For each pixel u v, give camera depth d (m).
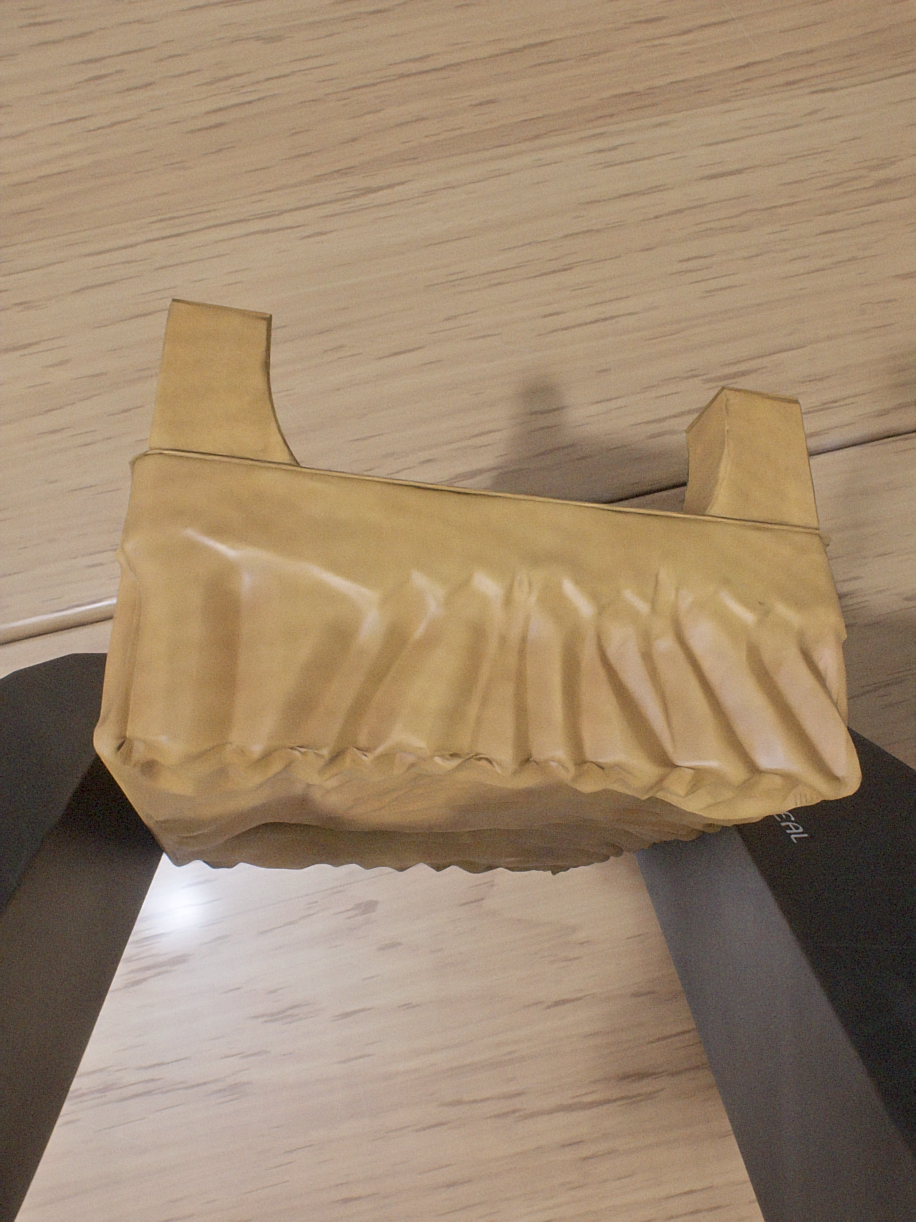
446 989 0.198
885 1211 0.055
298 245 0.209
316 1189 0.193
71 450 0.202
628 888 0.201
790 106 0.218
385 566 0.062
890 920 0.071
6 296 0.204
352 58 0.213
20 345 0.203
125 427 0.203
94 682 0.101
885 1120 0.055
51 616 0.199
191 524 0.060
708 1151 0.198
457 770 0.061
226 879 0.197
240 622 0.060
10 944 0.069
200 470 0.061
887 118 0.219
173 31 0.211
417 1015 0.197
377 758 0.059
